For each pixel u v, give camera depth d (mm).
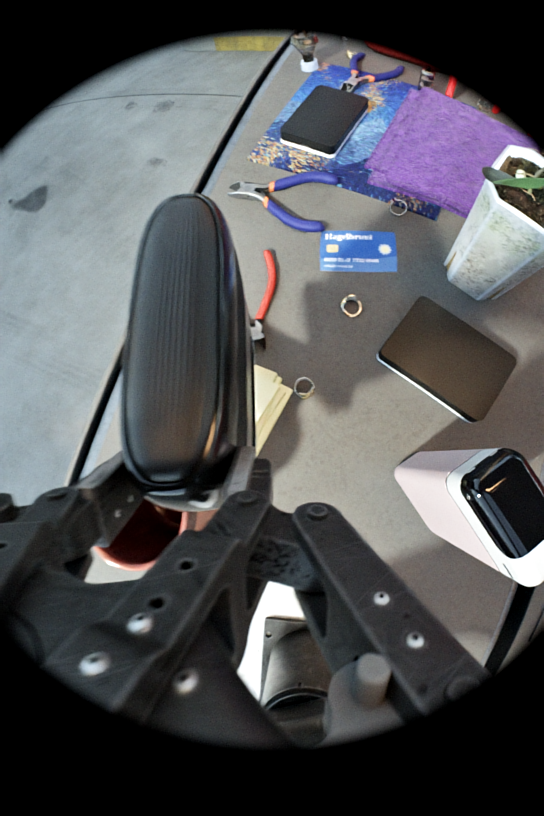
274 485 305
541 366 299
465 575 269
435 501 210
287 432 314
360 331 327
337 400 315
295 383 319
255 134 399
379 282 335
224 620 61
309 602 73
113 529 101
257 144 390
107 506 99
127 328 114
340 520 74
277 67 434
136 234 1420
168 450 97
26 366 1345
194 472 98
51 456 1243
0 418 1308
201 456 100
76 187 1541
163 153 1516
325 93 378
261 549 78
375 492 294
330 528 71
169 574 52
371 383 315
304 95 404
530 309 312
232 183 384
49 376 1319
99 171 1546
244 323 167
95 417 340
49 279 1429
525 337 307
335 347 326
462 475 161
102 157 1568
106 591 54
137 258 123
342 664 54
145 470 97
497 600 260
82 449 333
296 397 320
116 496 105
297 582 76
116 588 56
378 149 360
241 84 1580
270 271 343
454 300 323
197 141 1507
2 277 1476
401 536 283
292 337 333
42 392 1308
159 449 97
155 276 115
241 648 65
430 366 294
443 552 276
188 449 98
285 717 164
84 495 93
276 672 210
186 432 99
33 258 1472
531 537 138
